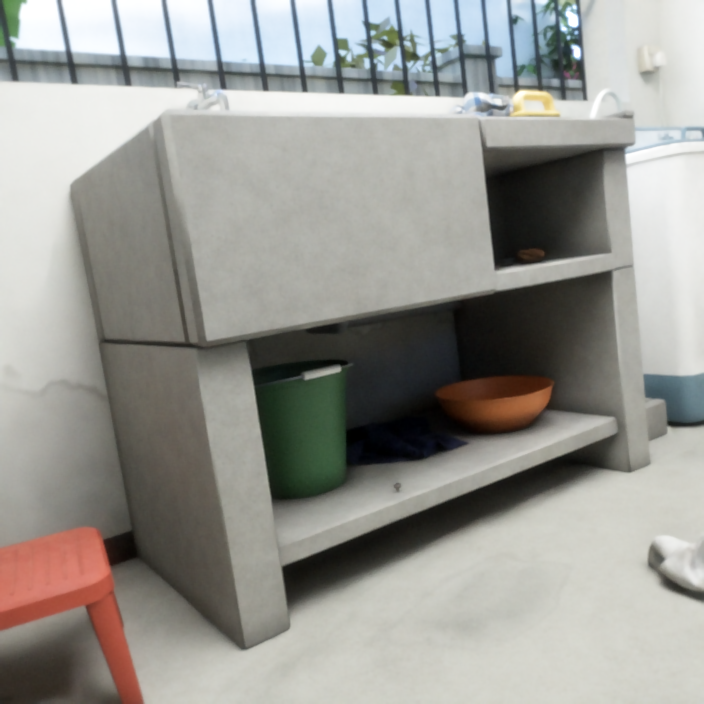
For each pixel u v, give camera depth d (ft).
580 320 5.710
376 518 4.248
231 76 12.889
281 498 4.655
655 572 3.955
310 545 3.986
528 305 6.133
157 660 3.731
